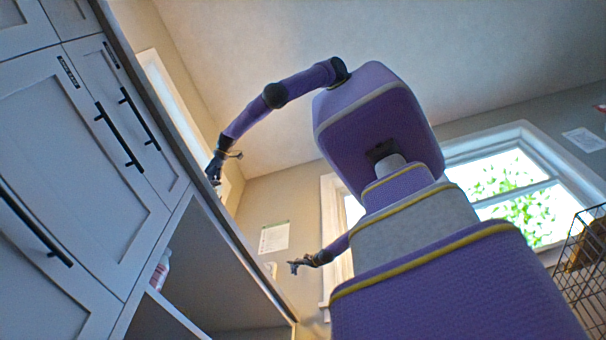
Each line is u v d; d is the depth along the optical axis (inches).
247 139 100.45
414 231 19.17
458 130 85.87
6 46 14.55
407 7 72.98
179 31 79.81
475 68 80.93
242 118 39.45
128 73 27.21
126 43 26.38
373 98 32.68
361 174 37.09
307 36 79.94
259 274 44.62
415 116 32.61
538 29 71.05
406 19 74.96
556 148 61.66
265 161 105.22
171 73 77.21
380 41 79.32
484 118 85.64
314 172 97.00
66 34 19.93
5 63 14.45
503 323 10.28
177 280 46.25
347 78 43.59
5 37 14.49
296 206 85.49
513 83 82.07
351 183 38.27
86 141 20.97
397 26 76.37
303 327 52.74
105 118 21.70
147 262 23.92
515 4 68.10
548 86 80.90
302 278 63.01
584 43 70.65
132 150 25.82
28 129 15.99
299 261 50.59
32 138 16.21
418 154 35.13
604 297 32.88
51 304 14.65
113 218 21.96
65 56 19.65
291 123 96.28
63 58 19.43
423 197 20.76
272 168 106.78
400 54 81.01
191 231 38.92
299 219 80.18
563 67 76.41
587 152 56.36
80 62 21.19
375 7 73.85
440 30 75.67
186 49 83.04
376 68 38.60
